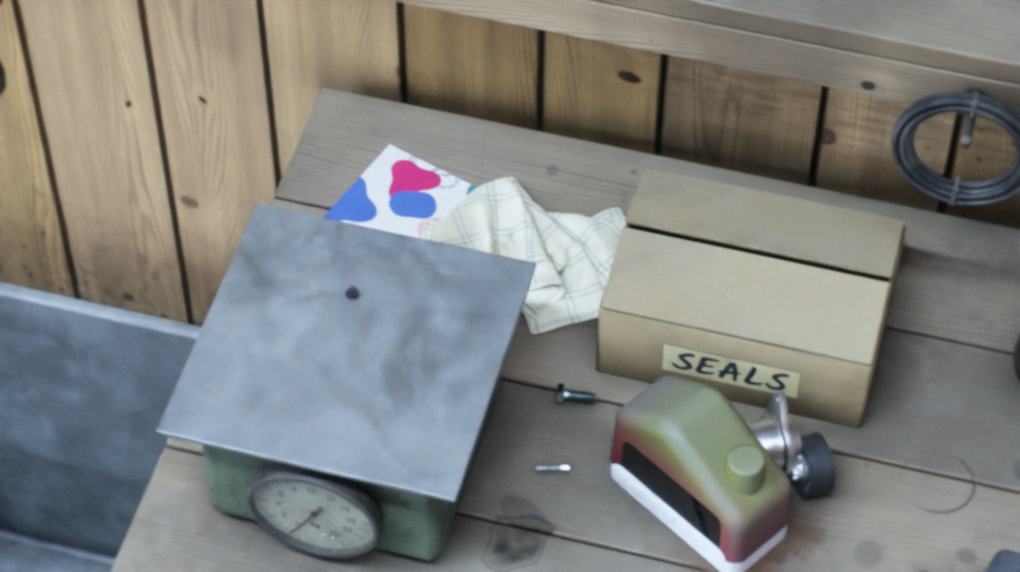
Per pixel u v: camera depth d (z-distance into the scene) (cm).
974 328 253.6
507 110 272.2
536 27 227.5
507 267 236.3
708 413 230.9
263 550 237.3
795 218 247.8
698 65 259.2
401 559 236.8
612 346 246.2
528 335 252.9
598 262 257.4
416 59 269.8
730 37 221.9
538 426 246.1
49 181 303.8
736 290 242.0
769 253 257.1
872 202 263.7
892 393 248.6
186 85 283.3
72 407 308.5
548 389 249.4
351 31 269.0
